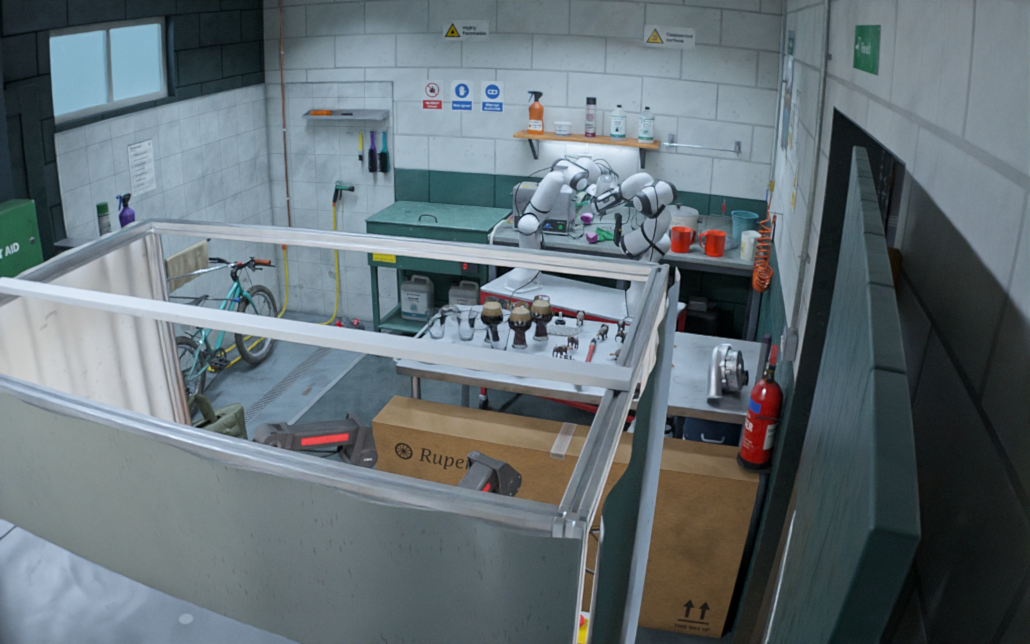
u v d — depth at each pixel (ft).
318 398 14.264
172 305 3.689
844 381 1.674
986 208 2.182
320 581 2.594
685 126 14.143
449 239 14.497
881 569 0.751
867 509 0.796
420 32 14.840
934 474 2.457
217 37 14.171
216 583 2.798
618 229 13.397
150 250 5.560
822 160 6.569
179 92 13.394
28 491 3.102
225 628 1.291
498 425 8.821
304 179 16.854
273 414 13.660
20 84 9.468
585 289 13.169
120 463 2.722
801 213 8.077
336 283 17.382
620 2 13.542
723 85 13.622
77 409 2.767
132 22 11.898
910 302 3.130
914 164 3.224
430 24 14.712
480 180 15.753
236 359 15.627
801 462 3.671
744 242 12.975
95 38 11.164
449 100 15.251
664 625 8.857
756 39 13.090
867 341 1.249
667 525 8.269
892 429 0.930
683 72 13.744
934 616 2.126
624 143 13.965
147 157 12.814
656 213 11.017
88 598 1.310
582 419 13.797
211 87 14.353
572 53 14.197
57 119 10.667
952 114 2.596
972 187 2.339
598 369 3.112
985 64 2.173
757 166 14.034
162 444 2.581
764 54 13.159
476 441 8.534
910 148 3.295
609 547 2.568
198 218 14.694
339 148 16.316
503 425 8.823
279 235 5.151
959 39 2.465
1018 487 1.693
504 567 2.278
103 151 11.643
